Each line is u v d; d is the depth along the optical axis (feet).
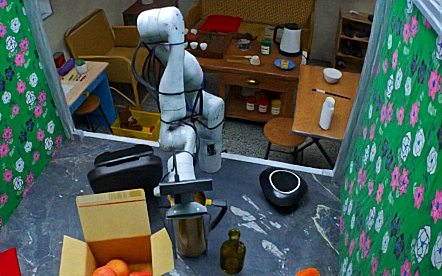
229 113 9.079
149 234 3.382
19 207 4.408
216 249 3.842
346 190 3.928
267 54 8.186
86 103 8.592
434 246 1.462
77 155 5.030
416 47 1.986
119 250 3.528
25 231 4.135
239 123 9.559
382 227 2.383
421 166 1.811
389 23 2.681
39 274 3.717
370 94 3.333
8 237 4.081
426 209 1.650
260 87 8.043
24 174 4.469
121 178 3.651
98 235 3.344
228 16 11.042
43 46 4.112
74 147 5.158
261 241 3.875
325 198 4.230
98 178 3.524
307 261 3.658
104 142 5.189
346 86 6.417
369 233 2.692
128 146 5.092
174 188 2.635
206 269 3.681
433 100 1.691
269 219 4.072
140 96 10.747
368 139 3.229
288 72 7.616
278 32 10.675
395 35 2.500
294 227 3.972
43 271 3.743
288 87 7.787
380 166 2.696
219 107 3.918
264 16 11.056
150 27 2.720
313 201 4.211
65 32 8.647
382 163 2.649
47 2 7.676
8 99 3.894
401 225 2.000
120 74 8.903
